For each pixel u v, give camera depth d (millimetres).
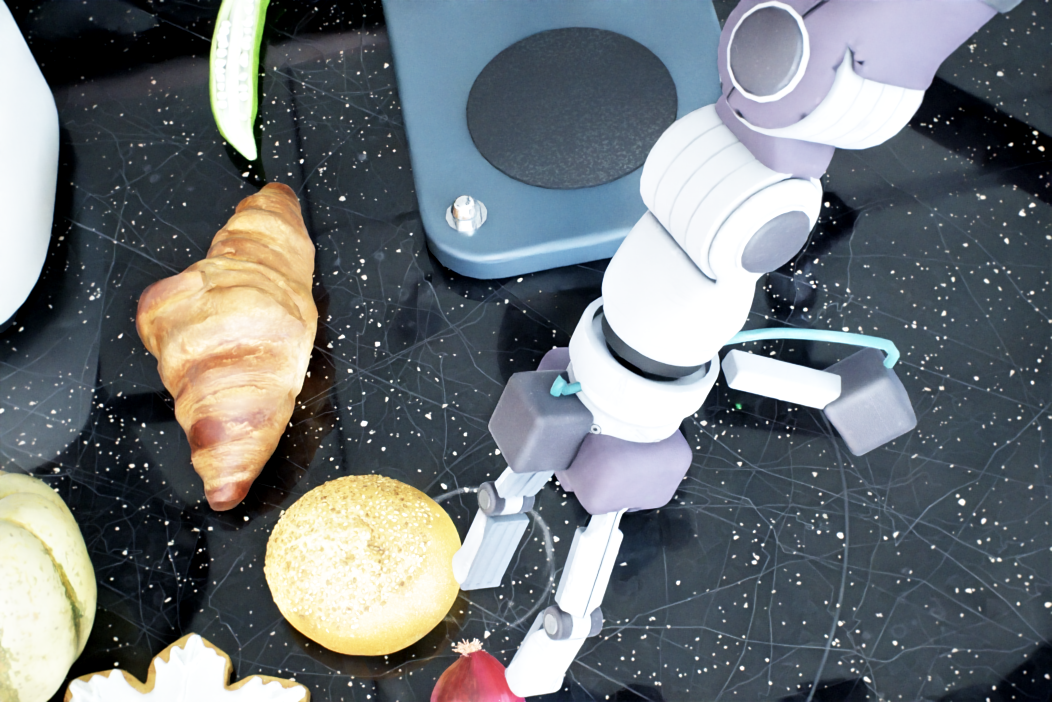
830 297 823
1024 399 787
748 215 548
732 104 543
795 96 526
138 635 766
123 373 835
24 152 840
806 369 634
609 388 596
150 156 901
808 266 833
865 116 539
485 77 883
